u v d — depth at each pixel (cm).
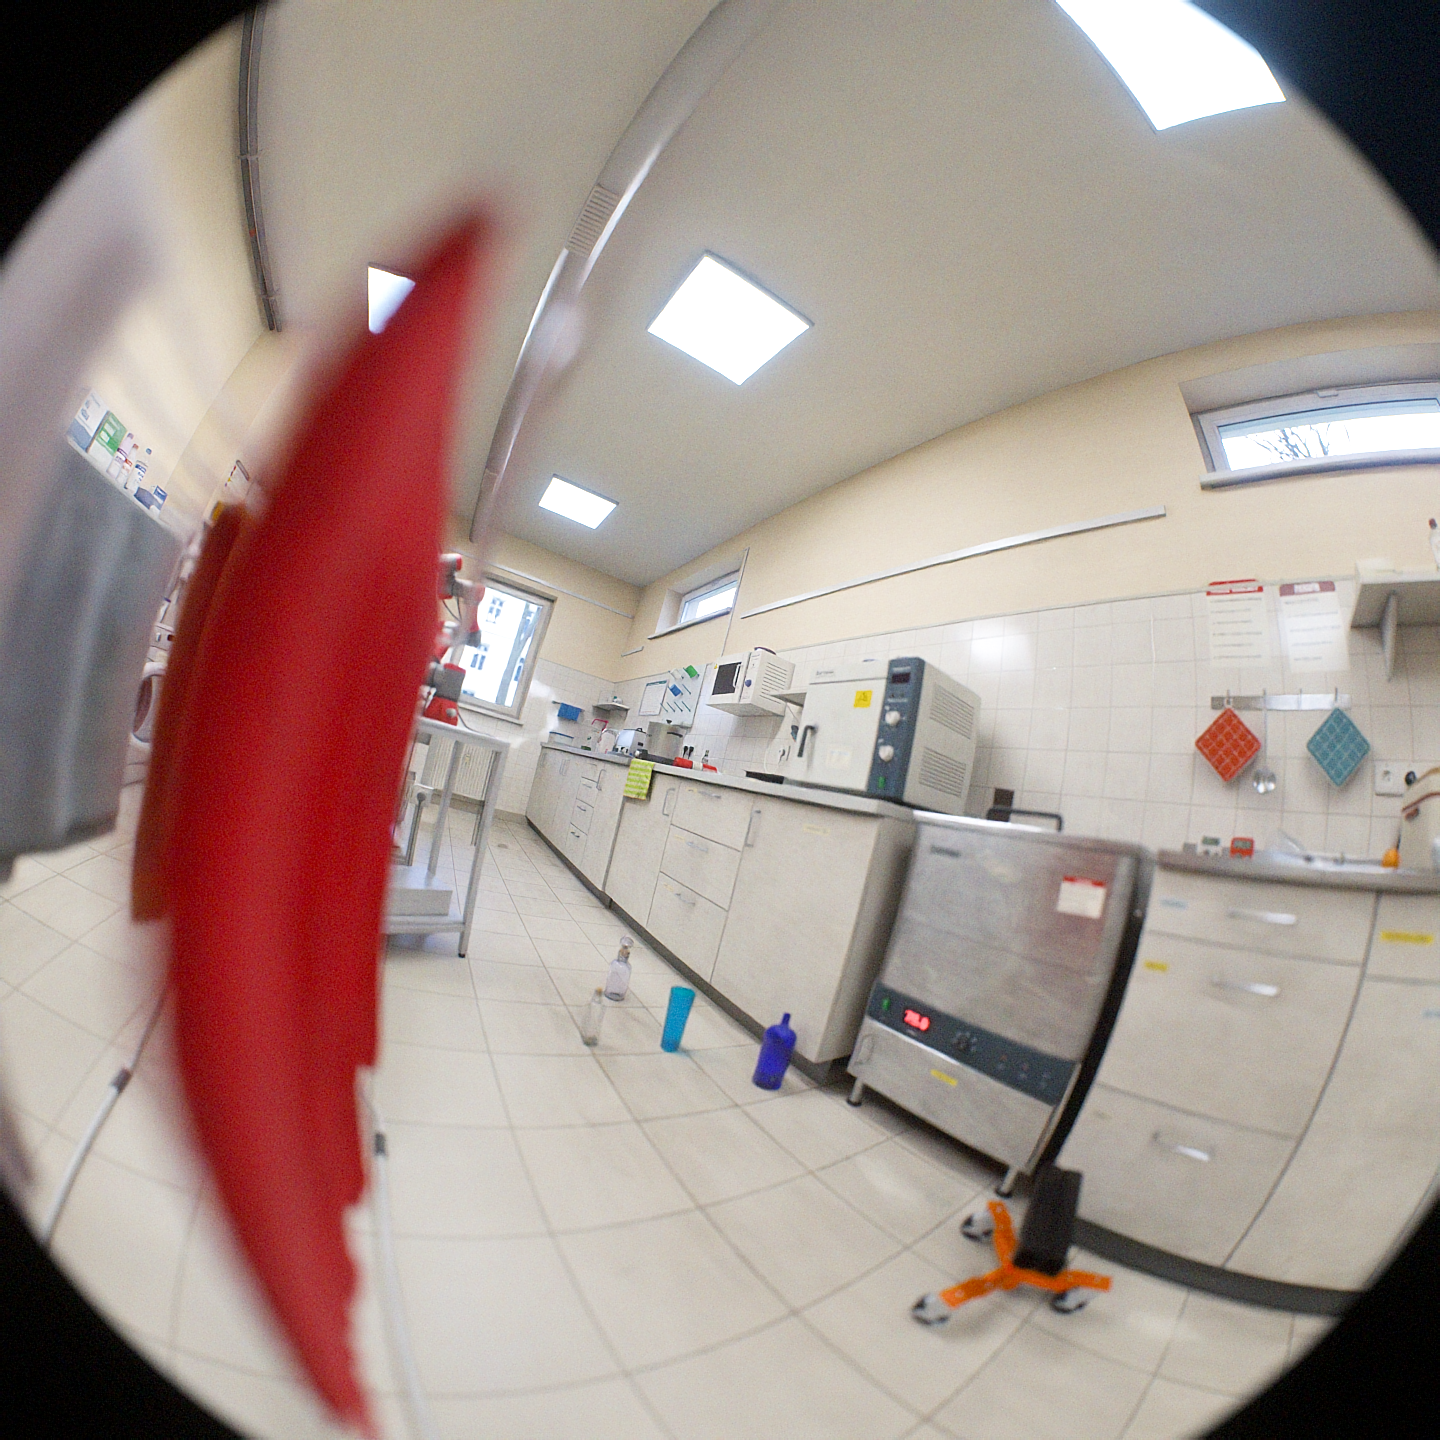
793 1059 135.8
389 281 6.7
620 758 292.8
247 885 7.5
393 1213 42.0
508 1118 79.5
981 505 194.5
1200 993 53.1
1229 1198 27.3
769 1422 18.9
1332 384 57.4
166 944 5.6
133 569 31.9
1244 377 88.2
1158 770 113.1
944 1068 94.9
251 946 7.9
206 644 6.4
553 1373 23.2
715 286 163.5
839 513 284.3
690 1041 140.2
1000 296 130.9
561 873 328.9
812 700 181.4
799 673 276.9
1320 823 65.1
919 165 87.6
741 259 149.0
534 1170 66.3
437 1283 32.3
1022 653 164.8
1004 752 162.3
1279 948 43.0
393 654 25.0
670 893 212.6
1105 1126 56.2
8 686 12.6
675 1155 82.4
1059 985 81.1
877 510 255.2
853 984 128.8
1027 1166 68.5
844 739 162.3
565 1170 69.0
